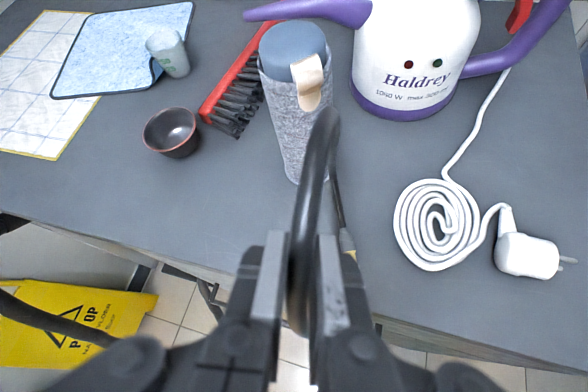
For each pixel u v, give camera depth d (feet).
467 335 0.868
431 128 1.206
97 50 1.722
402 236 1.008
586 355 0.812
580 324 0.846
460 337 0.871
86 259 3.147
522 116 1.178
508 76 1.276
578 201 1.002
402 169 1.139
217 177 1.229
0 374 2.532
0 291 1.789
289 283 0.309
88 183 1.300
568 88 1.210
